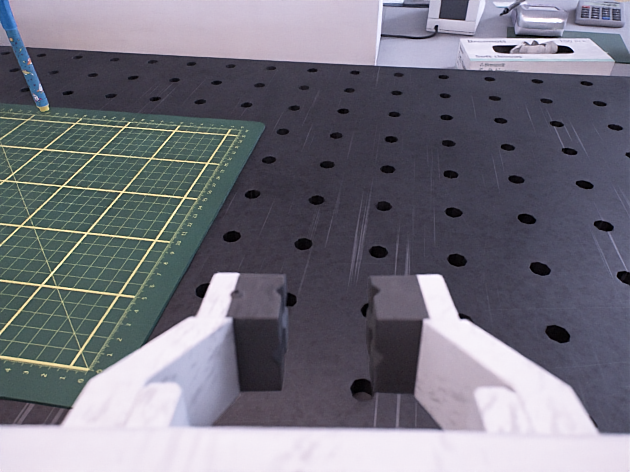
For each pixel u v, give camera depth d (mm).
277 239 321
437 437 51
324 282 289
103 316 268
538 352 248
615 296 277
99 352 249
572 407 63
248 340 86
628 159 394
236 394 90
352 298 279
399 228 328
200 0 882
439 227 329
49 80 543
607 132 430
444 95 503
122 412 63
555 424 61
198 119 457
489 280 289
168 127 445
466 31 1038
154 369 70
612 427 217
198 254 311
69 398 229
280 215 342
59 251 311
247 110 477
